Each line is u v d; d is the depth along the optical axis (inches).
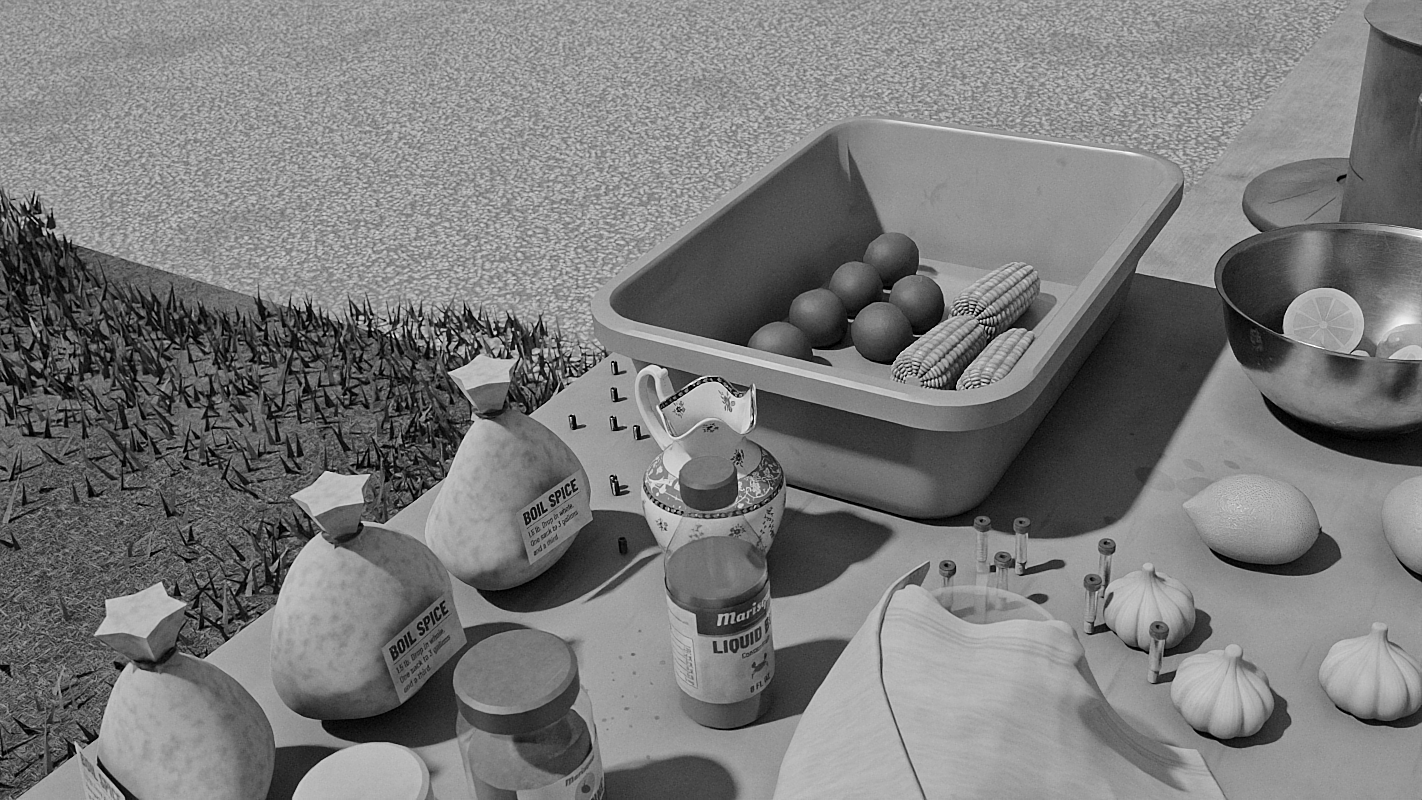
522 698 27.71
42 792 33.14
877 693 28.00
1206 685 31.44
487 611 37.65
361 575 32.11
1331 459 40.77
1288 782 30.69
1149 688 33.43
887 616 29.15
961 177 51.42
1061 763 26.94
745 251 47.65
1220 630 34.96
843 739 28.30
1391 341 42.14
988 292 46.98
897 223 53.36
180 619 28.84
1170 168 46.63
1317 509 38.82
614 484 41.53
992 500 40.26
